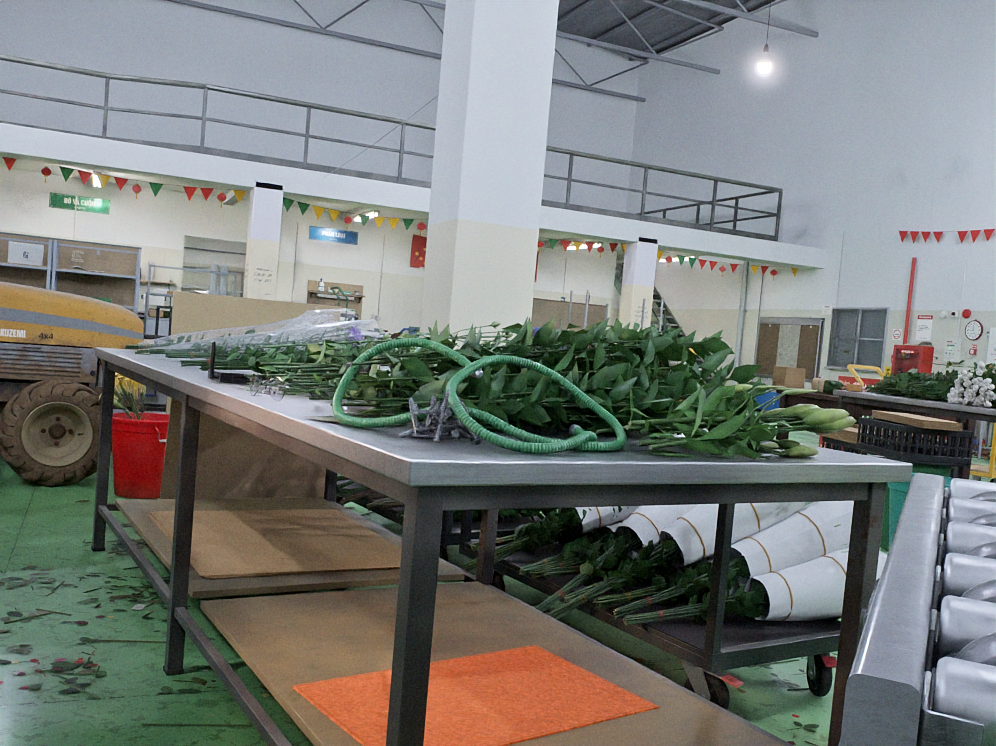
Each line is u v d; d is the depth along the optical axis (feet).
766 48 33.878
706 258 67.093
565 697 6.473
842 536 9.205
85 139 39.665
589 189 76.263
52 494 15.050
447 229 17.688
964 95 47.550
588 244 51.703
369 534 11.001
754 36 63.481
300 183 43.379
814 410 5.438
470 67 17.116
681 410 5.121
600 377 5.633
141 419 15.745
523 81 17.539
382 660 6.924
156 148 40.800
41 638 8.597
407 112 69.698
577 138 75.445
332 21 66.957
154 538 10.025
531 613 8.457
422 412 4.635
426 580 4.102
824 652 8.454
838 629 8.719
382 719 5.844
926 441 15.957
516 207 17.699
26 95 40.075
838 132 55.636
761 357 60.876
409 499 4.114
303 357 8.759
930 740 1.987
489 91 17.288
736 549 9.307
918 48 50.448
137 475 15.205
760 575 8.835
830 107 56.375
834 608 8.791
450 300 17.357
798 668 9.610
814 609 8.721
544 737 5.816
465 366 5.284
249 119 65.265
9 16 58.988
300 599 8.273
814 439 40.325
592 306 52.267
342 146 67.993
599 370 5.869
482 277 17.544
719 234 52.861
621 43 74.125
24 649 8.266
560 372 5.531
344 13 67.246
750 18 55.615
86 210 50.109
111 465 18.279
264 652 6.878
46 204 49.340
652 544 9.166
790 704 8.570
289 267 54.634
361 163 68.650
